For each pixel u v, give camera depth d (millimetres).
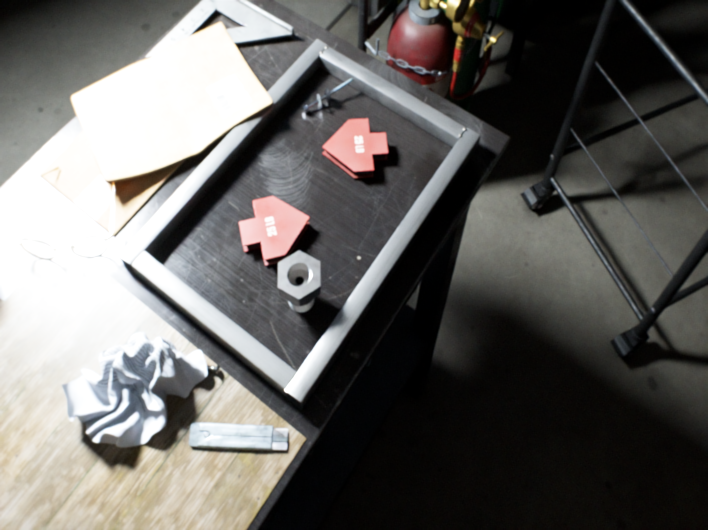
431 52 1596
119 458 774
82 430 788
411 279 902
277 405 812
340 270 906
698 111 2253
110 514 743
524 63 2337
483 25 1484
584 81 1633
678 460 1665
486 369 1775
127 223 934
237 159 993
